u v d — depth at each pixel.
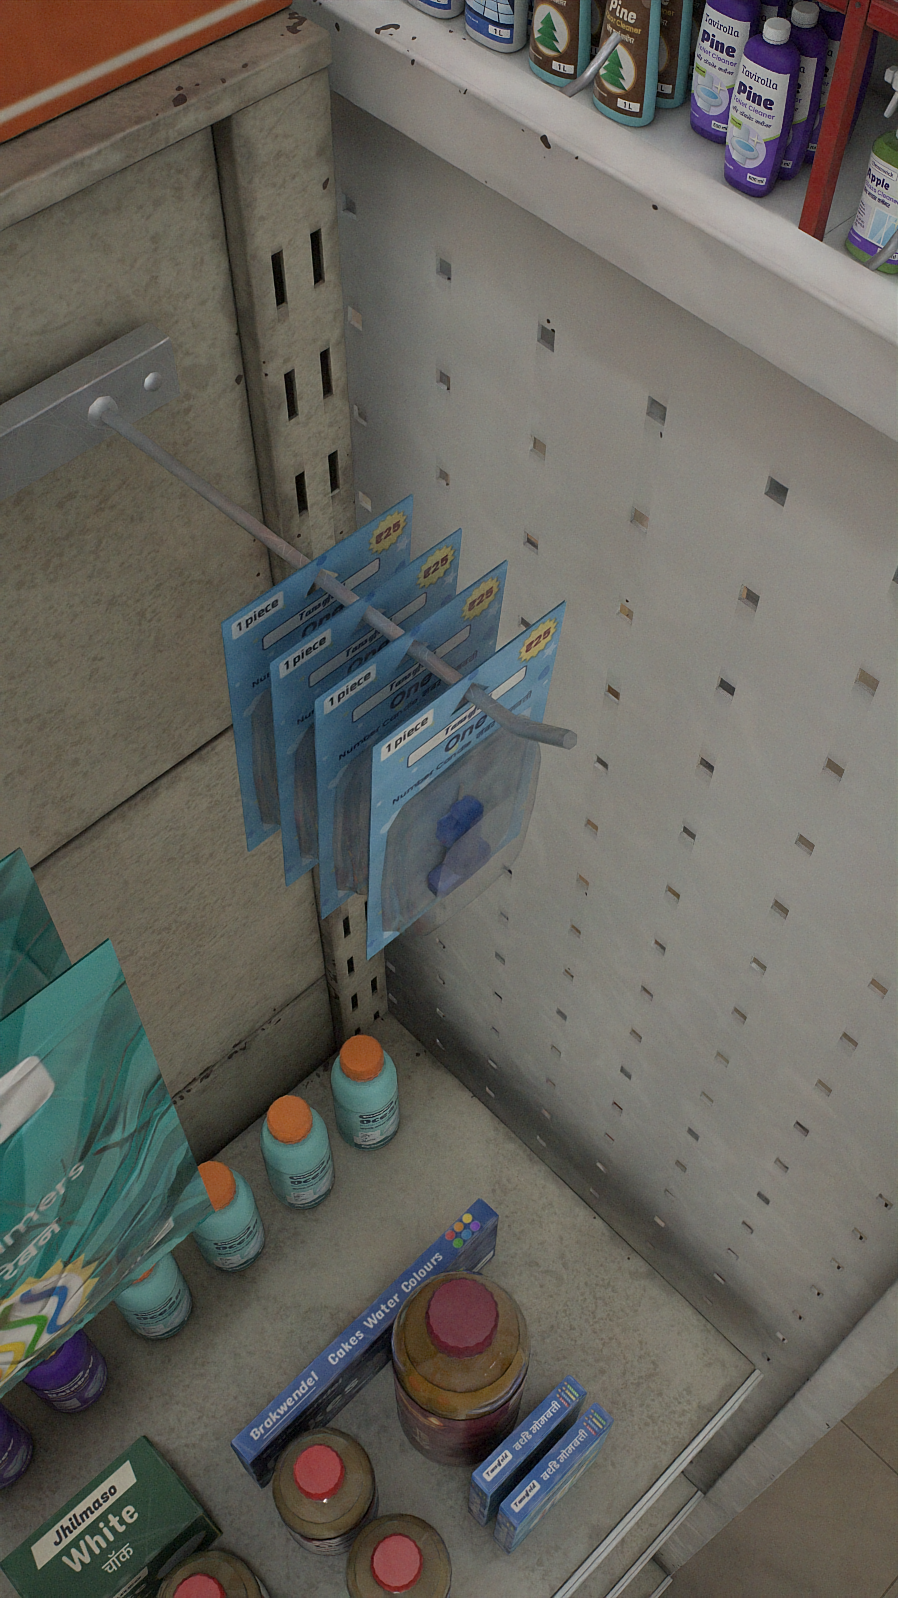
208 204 0.471
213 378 0.522
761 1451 1.000
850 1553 1.606
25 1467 0.841
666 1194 0.909
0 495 0.460
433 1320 0.699
